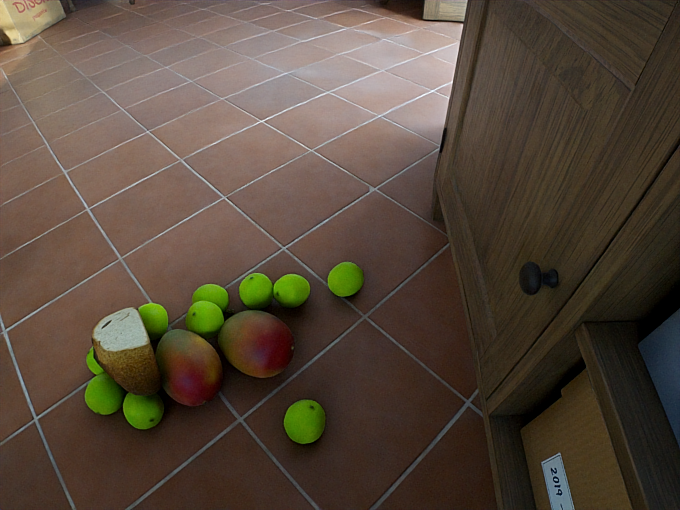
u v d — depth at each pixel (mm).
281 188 1006
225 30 1876
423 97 1346
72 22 2205
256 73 1487
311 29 1847
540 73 367
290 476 569
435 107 1298
